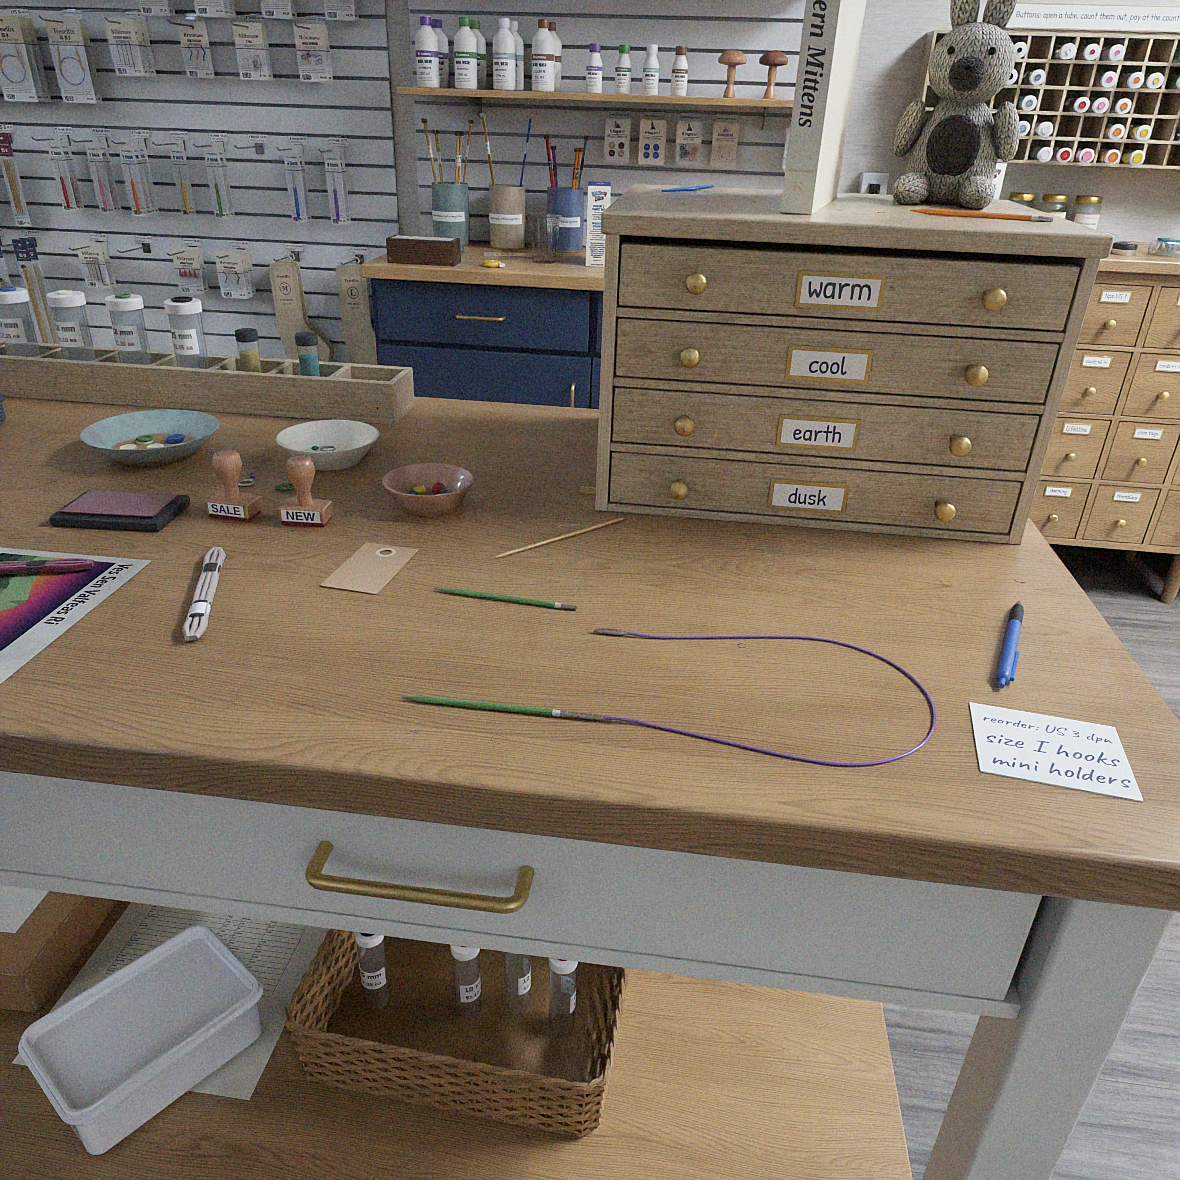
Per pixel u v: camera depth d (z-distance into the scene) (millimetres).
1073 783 546
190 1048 1020
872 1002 1196
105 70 2716
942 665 661
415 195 2768
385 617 697
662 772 546
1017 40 2378
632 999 1189
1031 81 2307
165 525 829
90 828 650
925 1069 1354
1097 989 579
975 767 559
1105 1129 1282
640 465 864
